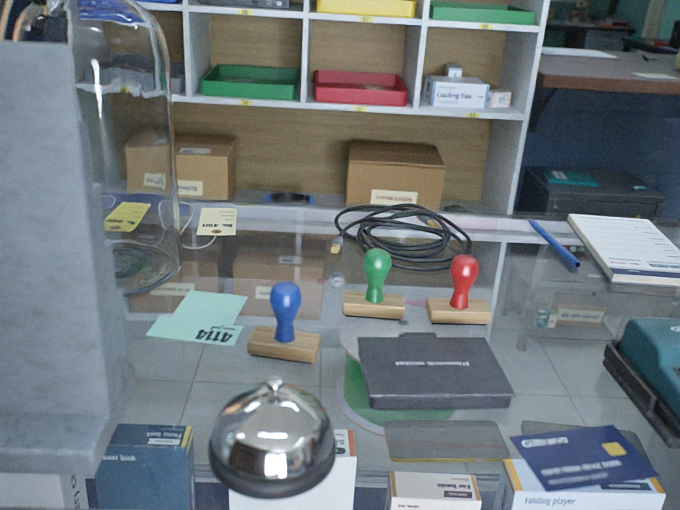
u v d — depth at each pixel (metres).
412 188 2.047
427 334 0.566
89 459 0.405
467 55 2.159
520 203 2.363
